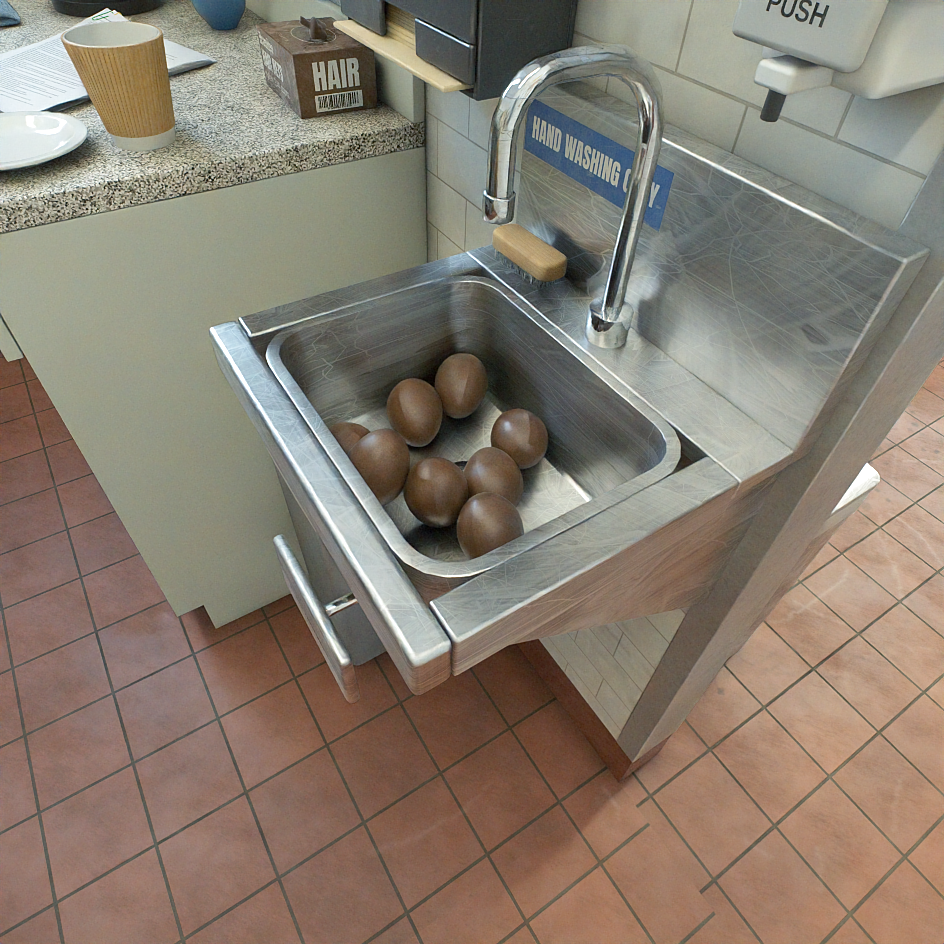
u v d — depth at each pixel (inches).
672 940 39.75
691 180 20.19
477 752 46.85
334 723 47.85
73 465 63.87
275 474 44.89
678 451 20.53
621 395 22.32
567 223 25.92
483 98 23.14
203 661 50.69
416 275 26.91
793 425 20.42
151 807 43.57
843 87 13.63
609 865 42.34
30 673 49.48
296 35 33.79
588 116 22.81
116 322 32.19
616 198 23.13
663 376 23.04
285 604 54.38
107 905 39.80
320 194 33.71
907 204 16.47
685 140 20.44
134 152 30.22
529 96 15.78
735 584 27.35
